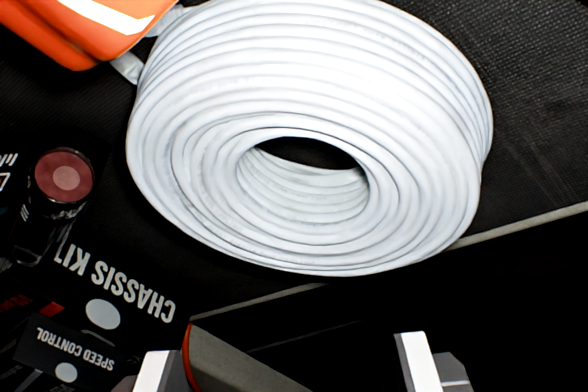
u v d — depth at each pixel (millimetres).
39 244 375
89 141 361
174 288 525
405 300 2011
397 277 1380
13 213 475
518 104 301
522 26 265
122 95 345
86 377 467
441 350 2266
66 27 177
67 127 357
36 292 436
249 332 2424
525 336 2076
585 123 303
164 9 166
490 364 2301
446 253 1755
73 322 466
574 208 362
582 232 1574
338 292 1201
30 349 448
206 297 531
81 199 341
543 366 2246
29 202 343
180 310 522
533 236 1623
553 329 2007
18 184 345
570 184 340
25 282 432
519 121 310
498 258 1732
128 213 444
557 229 1580
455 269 1814
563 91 290
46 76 342
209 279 503
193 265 489
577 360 2165
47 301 443
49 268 449
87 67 207
